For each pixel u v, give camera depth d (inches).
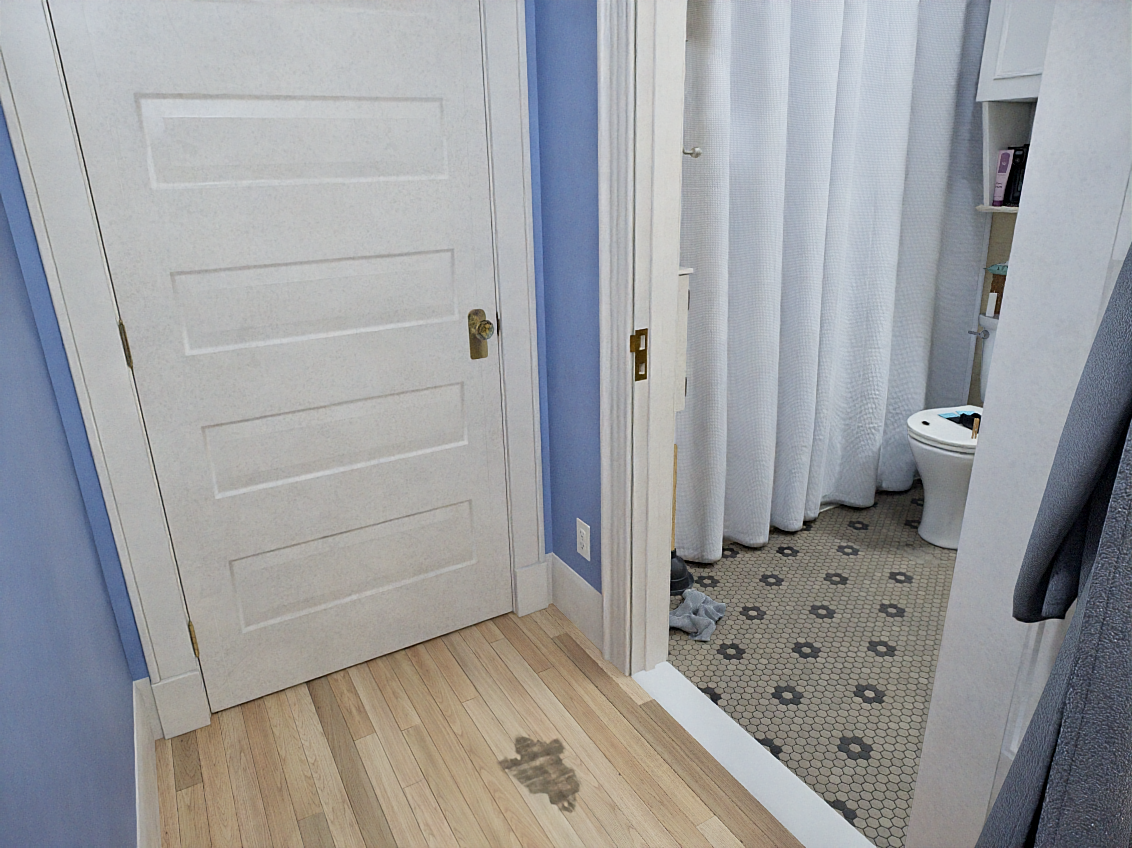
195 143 61.96
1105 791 27.20
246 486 72.34
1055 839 28.71
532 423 85.82
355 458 77.08
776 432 106.50
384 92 68.20
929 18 100.78
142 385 65.05
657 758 70.17
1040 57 92.94
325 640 81.10
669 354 71.15
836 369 109.91
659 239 66.19
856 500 116.16
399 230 72.48
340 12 64.55
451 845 61.78
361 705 78.12
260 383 70.00
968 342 120.12
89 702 47.92
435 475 82.14
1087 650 26.70
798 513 108.72
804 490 107.94
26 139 55.84
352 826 63.82
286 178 66.37
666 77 61.90
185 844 62.54
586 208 71.59
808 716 74.91
